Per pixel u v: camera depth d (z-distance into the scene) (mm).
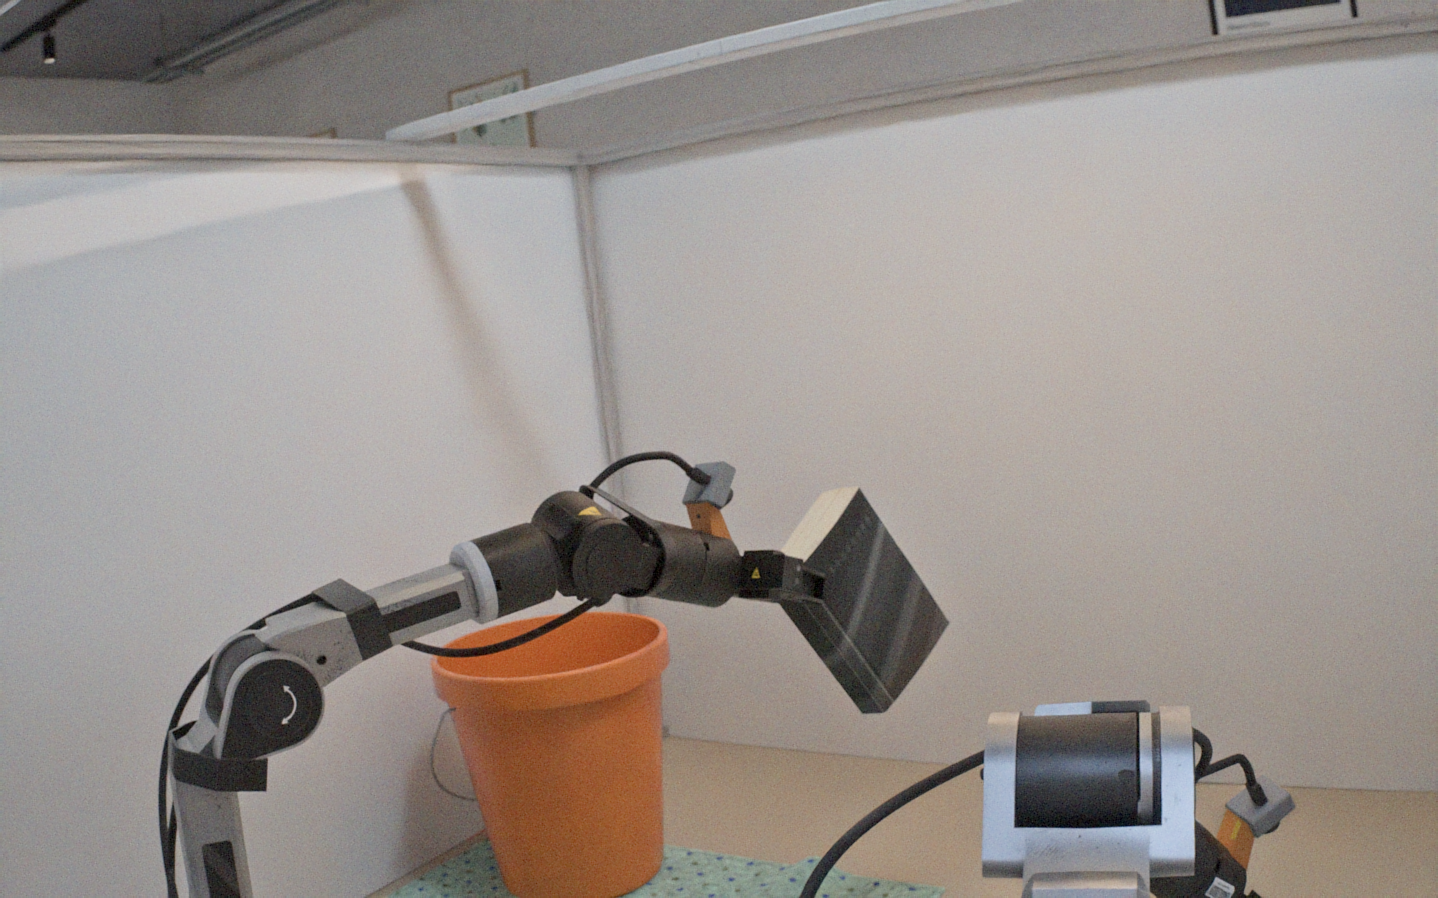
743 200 1567
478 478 1512
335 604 769
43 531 1010
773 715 1671
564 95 1244
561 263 1663
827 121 1484
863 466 1536
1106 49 3642
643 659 1230
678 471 1690
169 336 1135
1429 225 1129
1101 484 1373
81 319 1049
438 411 1456
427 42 5169
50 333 1021
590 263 1689
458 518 1479
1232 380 1272
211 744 711
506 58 4941
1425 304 1145
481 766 1235
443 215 1470
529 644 1419
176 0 4838
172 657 1123
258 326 1230
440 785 1301
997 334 1413
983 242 1404
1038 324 1384
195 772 698
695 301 1631
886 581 1052
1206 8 3445
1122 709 529
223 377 1190
